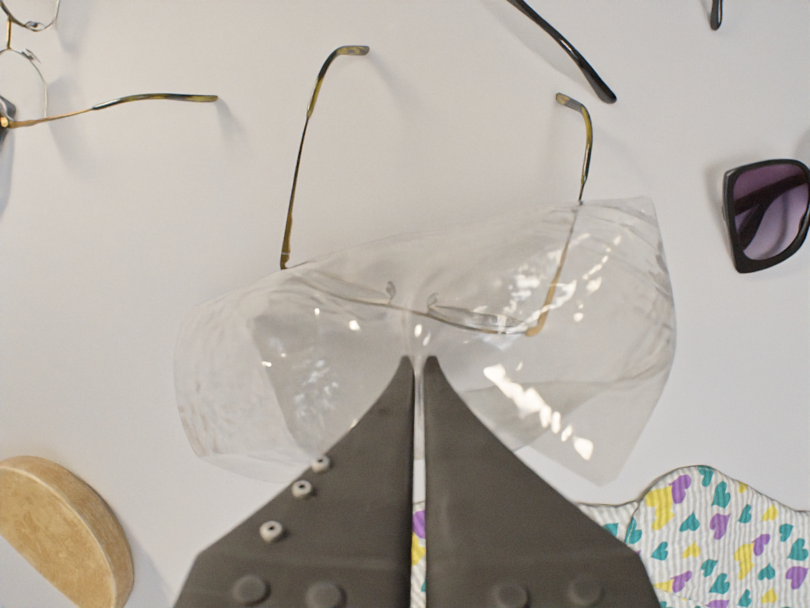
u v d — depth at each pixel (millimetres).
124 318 246
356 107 234
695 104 226
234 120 236
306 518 64
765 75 222
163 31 234
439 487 70
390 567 55
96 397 250
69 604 263
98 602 231
